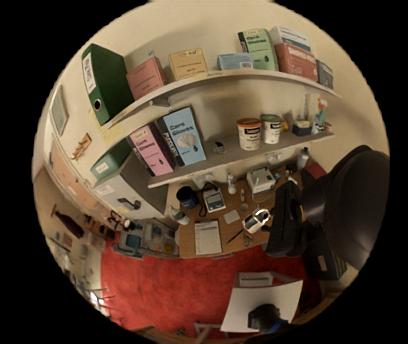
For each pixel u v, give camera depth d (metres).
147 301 0.444
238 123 0.353
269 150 0.375
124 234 0.682
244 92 0.397
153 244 0.870
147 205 0.445
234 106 0.444
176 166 0.440
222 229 0.548
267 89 0.383
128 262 0.964
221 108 0.446
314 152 0.650
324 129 0.378
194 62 0.182
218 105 0.434
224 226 0.559
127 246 0.586
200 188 0.812
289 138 0.406
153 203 0.475
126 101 0.234
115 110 0.180
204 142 0.540
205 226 0.581
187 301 0.558
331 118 0.338
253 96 0.412
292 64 0.161
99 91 0.099
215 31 0.159
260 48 0.157
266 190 0.636
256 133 0.346
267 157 0.662
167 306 0.449
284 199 0.217
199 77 0.183
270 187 0.608
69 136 0.224
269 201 0.594
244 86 0.375
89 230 0.967
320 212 0.097
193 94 0.382
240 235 0.497
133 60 0.185
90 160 0.435
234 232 0.518
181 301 0.552
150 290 0.631
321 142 0.531
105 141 0.404
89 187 0.593
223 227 0.556
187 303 0.531
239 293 0.277
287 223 0.163
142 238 0.629
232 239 0.484
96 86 0.083
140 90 0.207
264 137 0.409
